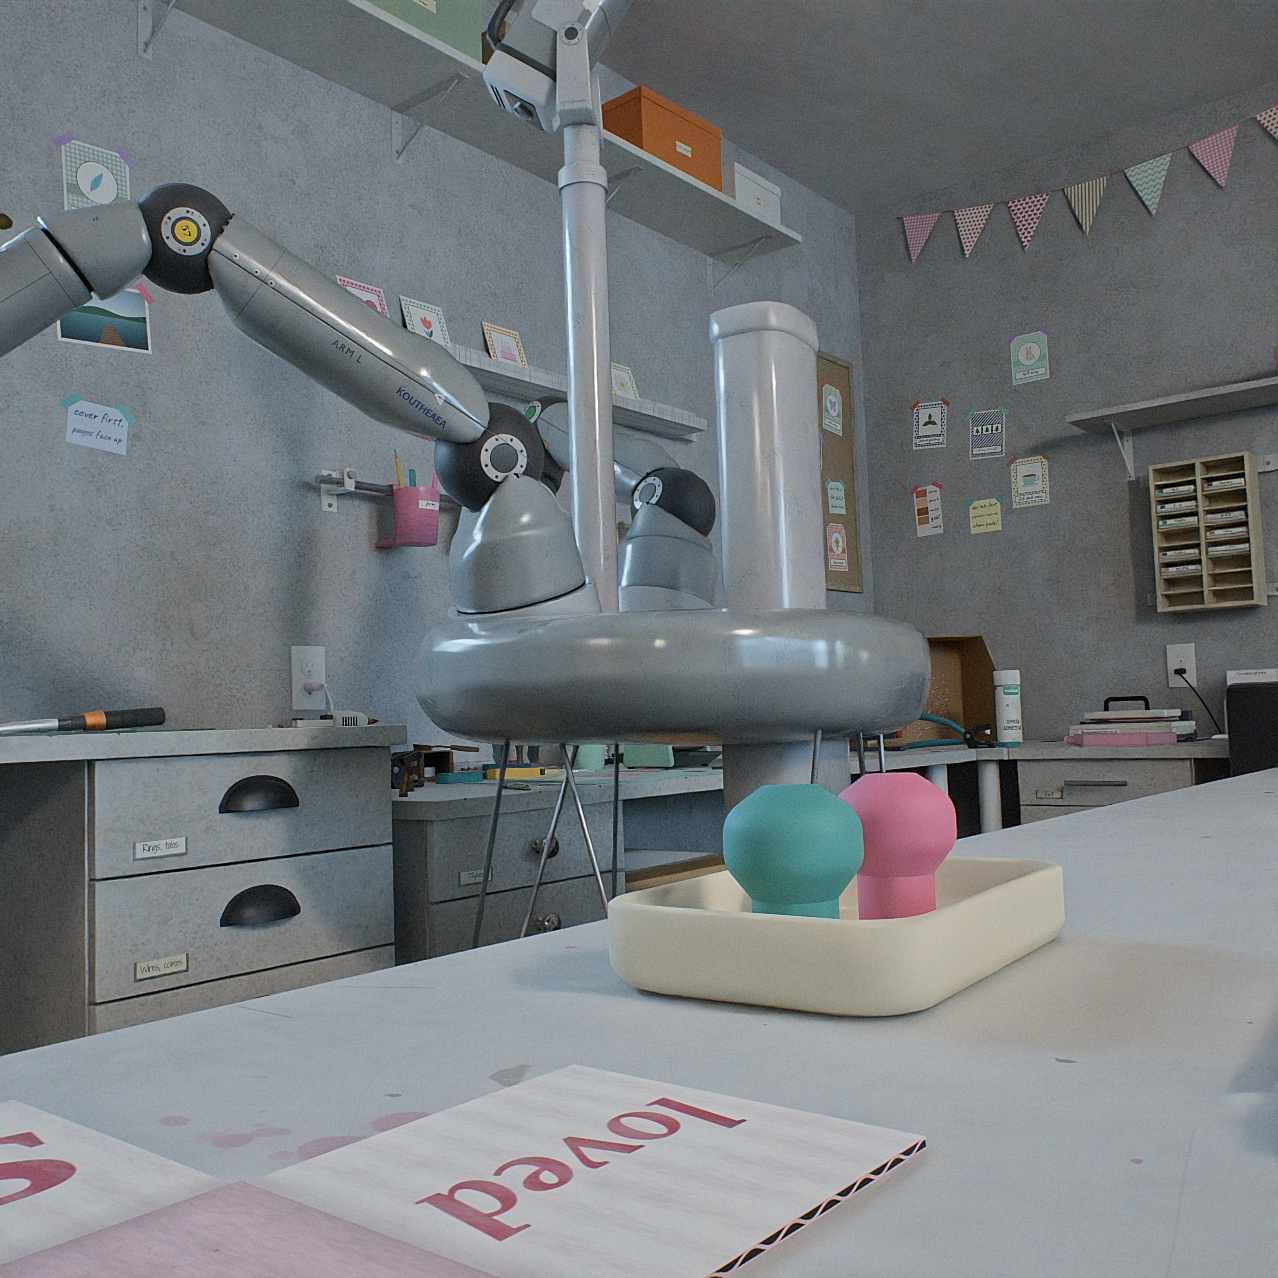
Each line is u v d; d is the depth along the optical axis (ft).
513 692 3.603
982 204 11.875
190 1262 0.404
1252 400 10.007
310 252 7.329
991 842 1.628
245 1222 0.435
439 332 7.999
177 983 4.250
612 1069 0.628
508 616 3.847
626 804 9.229
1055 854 1.472
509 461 3.835
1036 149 11.380
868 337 12.623
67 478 6.080
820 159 11.431
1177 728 9.680
